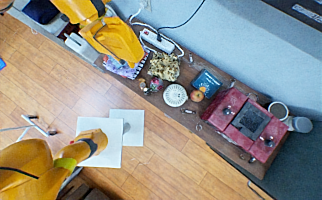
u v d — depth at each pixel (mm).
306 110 472
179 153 1098
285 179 432
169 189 1065
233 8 310
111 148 628
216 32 407
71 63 1248
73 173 978
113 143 630
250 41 361
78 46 584
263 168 490
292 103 485
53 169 330
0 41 1313
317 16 170
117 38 183
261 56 383
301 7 172
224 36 402
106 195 1080
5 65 1270
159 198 1060
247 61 436
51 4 607
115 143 630
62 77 1234
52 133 1116
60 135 1162
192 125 522
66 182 926
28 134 1176
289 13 186
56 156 400
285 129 407
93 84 1211
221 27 379
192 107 532
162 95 544
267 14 278
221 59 512
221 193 1044
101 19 597
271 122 411
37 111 1201
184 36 526
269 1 187
